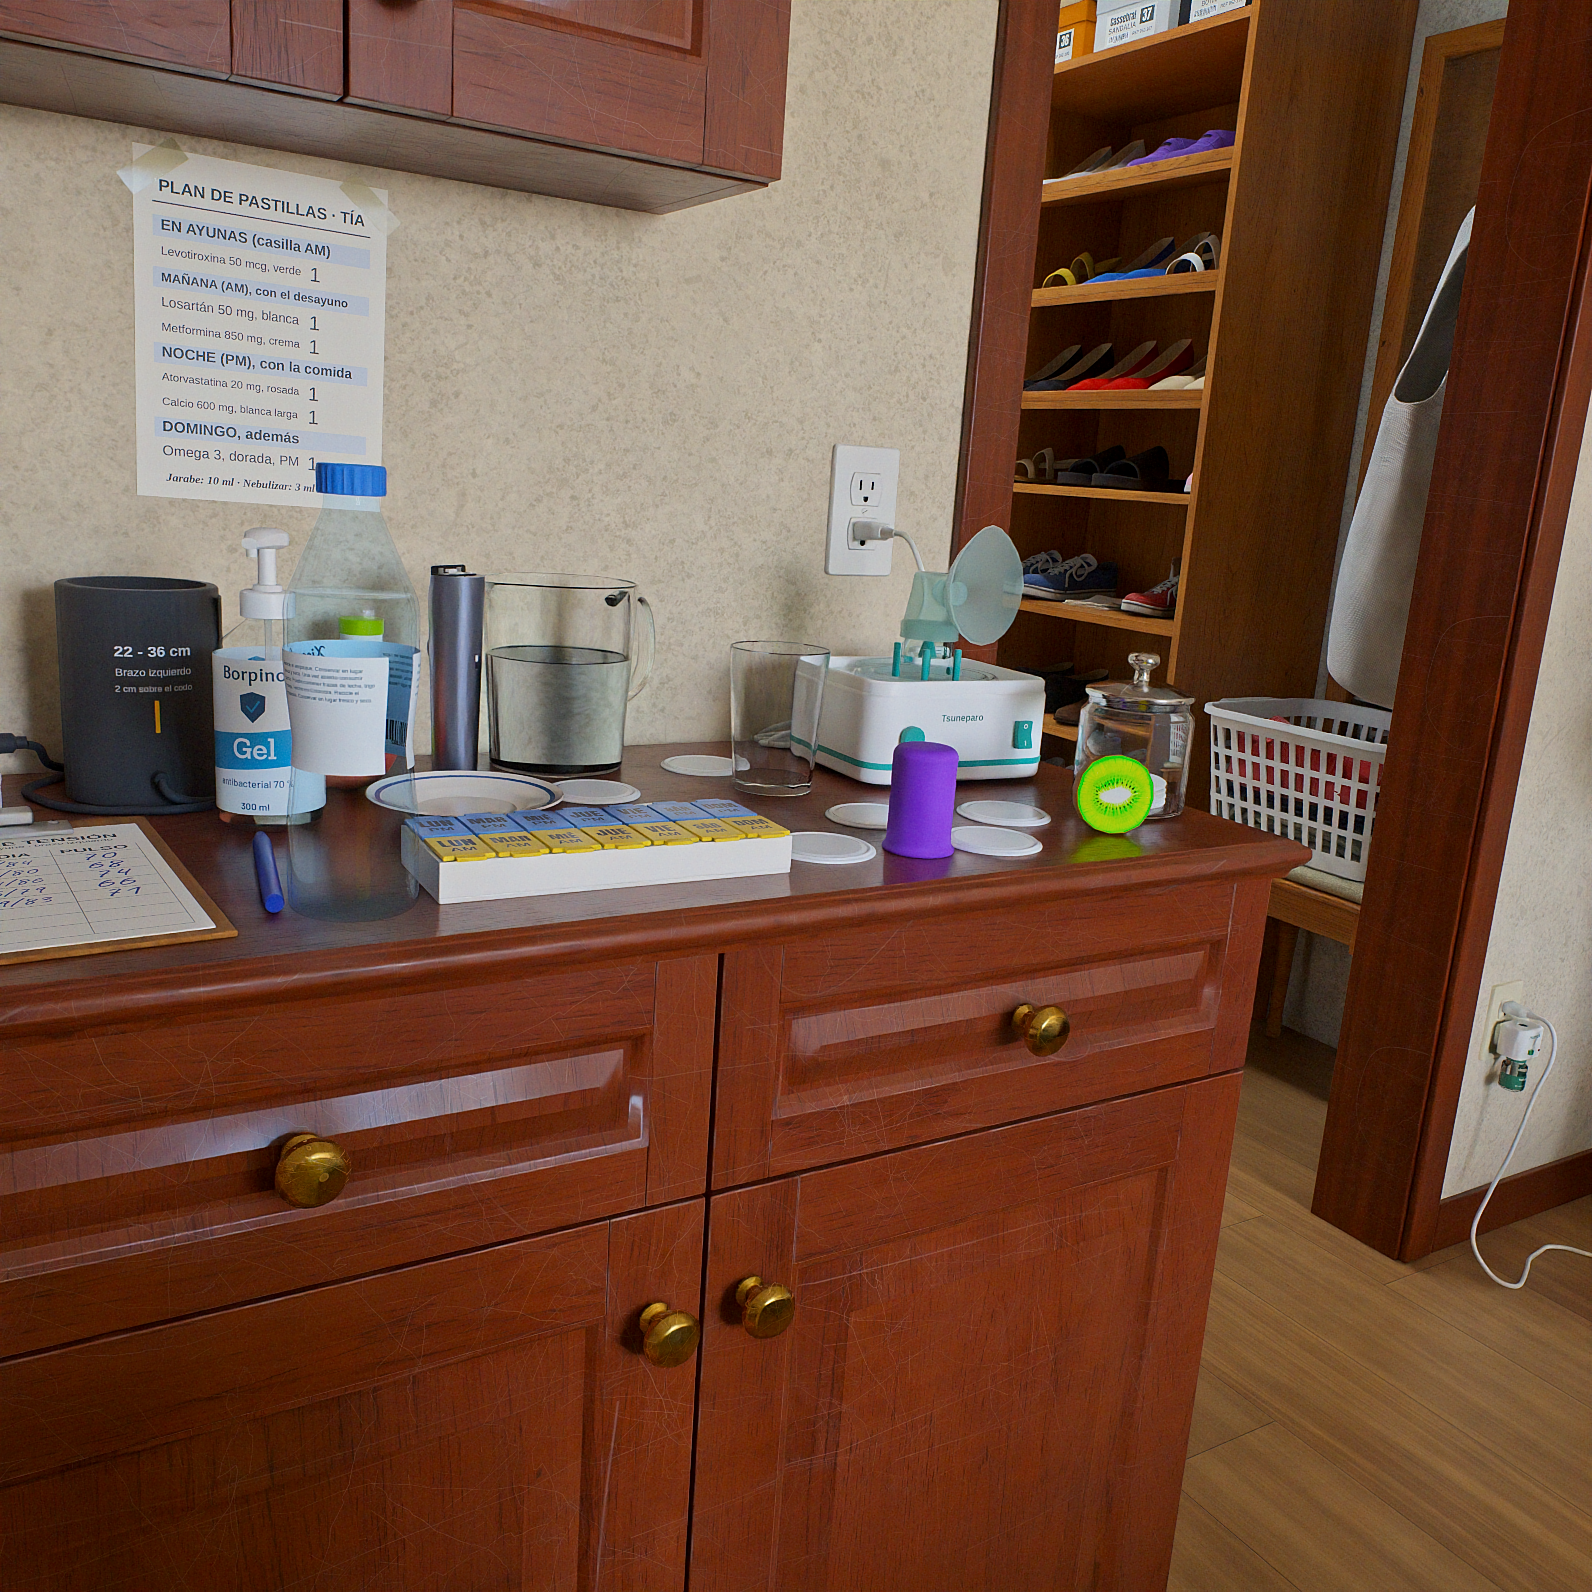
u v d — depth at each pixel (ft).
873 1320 2.975
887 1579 3.186
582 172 3.162
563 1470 2.664
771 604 4.083
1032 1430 3.333
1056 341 10.313
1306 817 7.866
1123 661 10.637
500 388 3.532
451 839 2.489
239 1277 2.220
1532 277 5.806
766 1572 2.975
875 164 3.933
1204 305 9.753
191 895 2.318
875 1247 2.958
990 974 2.923
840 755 3.584
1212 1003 3.323
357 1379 2.369
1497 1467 5.274
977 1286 3.119
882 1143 2.868
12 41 2.405
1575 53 5.601
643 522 3.816
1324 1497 5.051
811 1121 2.757
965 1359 3.153
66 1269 2.078
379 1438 2.428
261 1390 2.283
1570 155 5.643
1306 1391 5.649
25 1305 2.059
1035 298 9.366
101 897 2.278
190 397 3.171
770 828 2.718
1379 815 6.590
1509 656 6.017
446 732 3.215
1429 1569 4.740
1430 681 6.320
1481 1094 6.740
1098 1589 3.656
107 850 2.532
